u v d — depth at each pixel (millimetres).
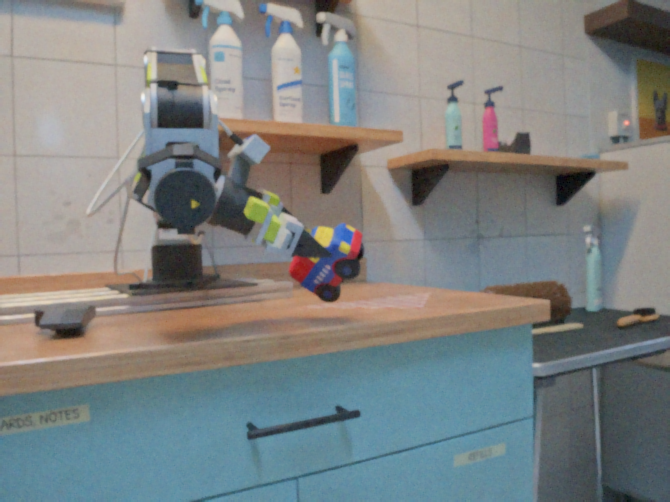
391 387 797
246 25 1288
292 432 725
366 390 778
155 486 643
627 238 1789
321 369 744
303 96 1359
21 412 577
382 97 1466
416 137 1519
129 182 581
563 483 1820
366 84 1442
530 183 1726
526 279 1722
